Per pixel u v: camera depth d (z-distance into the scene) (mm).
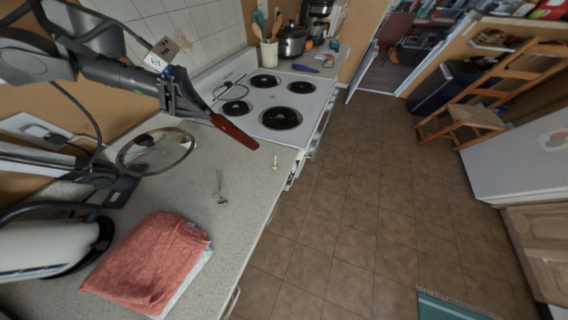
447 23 2334
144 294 287
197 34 605
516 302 919
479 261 1050
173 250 348
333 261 1063
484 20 1229
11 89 304
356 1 1573
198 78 660
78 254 342
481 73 1483
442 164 1551
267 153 575
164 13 477
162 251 338
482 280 987
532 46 1020
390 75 2750
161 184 500
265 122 672
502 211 1235
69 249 326
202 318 311
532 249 974
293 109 740
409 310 908
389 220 1225
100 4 356
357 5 1596
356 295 954
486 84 1494
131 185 480
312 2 1042
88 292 338
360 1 1562
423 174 1481
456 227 1186
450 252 1085
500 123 1299
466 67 1567
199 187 492
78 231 349
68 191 435
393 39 2518
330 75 957
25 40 176
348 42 1918
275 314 907
